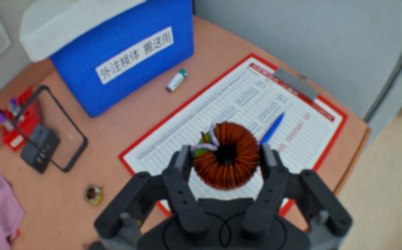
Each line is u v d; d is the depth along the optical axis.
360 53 0.306
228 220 0.103
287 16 0.394
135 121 0.360
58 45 0.216
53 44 0.210
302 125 0.329
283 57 0.477
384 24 0.229
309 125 0.328
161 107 0.373
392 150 1.135
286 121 0.335
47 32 0.194
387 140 1.187
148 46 0.349
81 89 0.309
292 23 0.396
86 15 0.219
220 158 0.187
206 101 0.368
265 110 0.350
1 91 0.372
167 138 0.333
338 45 0.338
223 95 0.373
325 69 0.399
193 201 0.110
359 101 0.364
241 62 0.419
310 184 0.119
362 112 0.370
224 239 0.091
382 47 0.257
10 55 0.362
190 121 0.348
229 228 0.097
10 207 0.263
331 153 0.300
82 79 0.299
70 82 0.287
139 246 0.089
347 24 0.295
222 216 0.106
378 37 0.254
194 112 0.357
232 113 0.351
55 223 0.259
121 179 0.302
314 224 0.098
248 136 0.171
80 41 0.257
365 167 1.107
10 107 0.291
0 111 0.293
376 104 0.342
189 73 0.415
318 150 0.301
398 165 1.059
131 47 0.327
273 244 0.084
